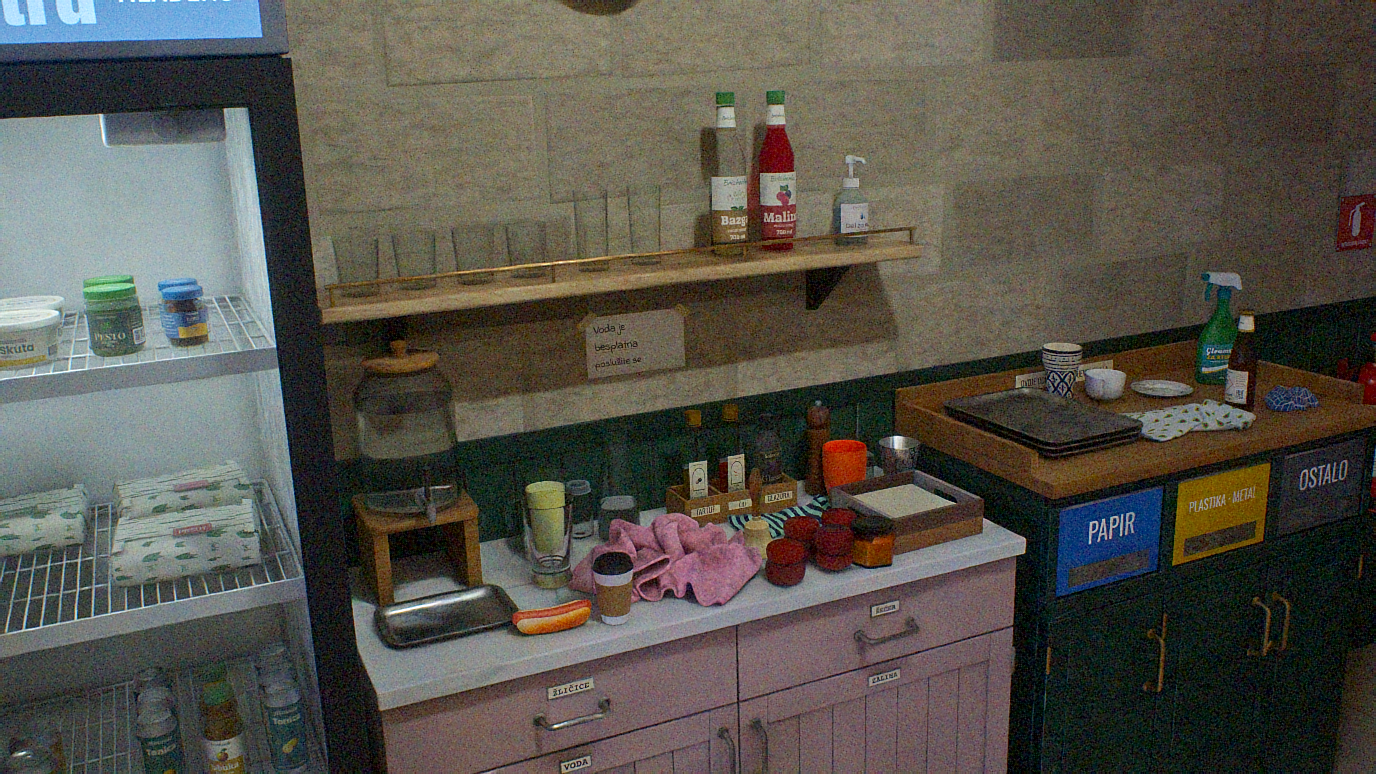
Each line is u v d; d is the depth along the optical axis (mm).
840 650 2114
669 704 1983
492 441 2262
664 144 2291
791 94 2385
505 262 2205
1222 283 2793
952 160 2584
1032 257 2741
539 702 1876
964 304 2684
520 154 2176
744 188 2235
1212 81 2862
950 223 2622
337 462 2144
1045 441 2332
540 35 2142
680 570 2051
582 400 2333
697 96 2299
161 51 1332
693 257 2277
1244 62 2897
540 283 2046
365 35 2013
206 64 1351
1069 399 2610
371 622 1965
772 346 2491
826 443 2436
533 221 2211
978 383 2716
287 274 1439
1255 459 2456
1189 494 2398
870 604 2121
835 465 2381
